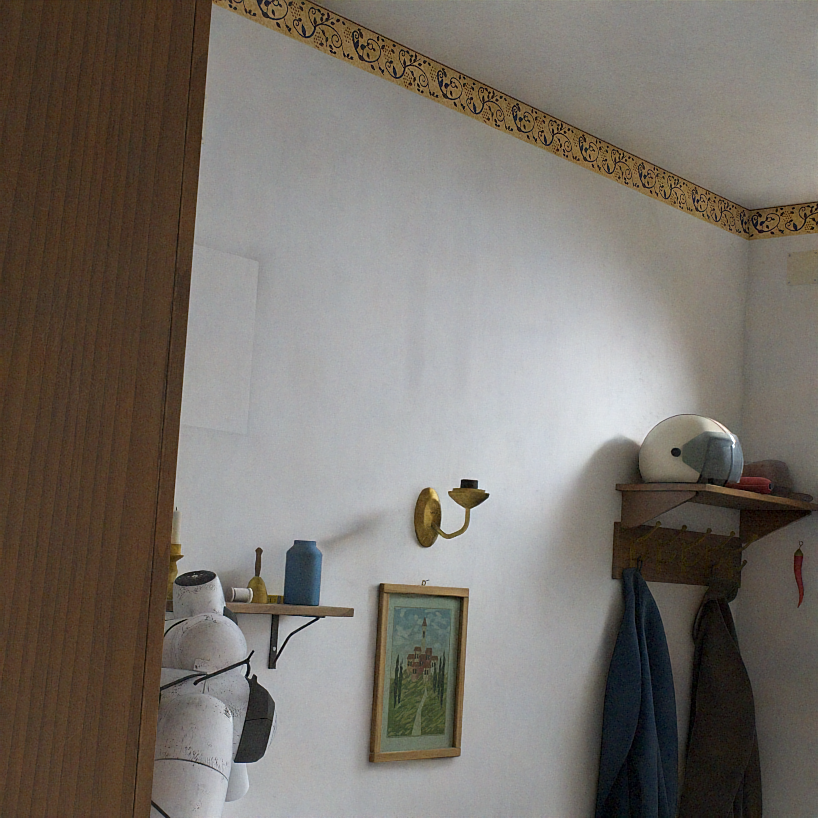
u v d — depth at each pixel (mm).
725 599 4322
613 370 4033
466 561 3527
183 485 2874
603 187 4022
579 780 3854
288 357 3100
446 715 3447
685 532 4259
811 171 4212
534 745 3710
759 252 4607
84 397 1189
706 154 4111
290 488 3093
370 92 3318
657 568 4133
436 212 3481
